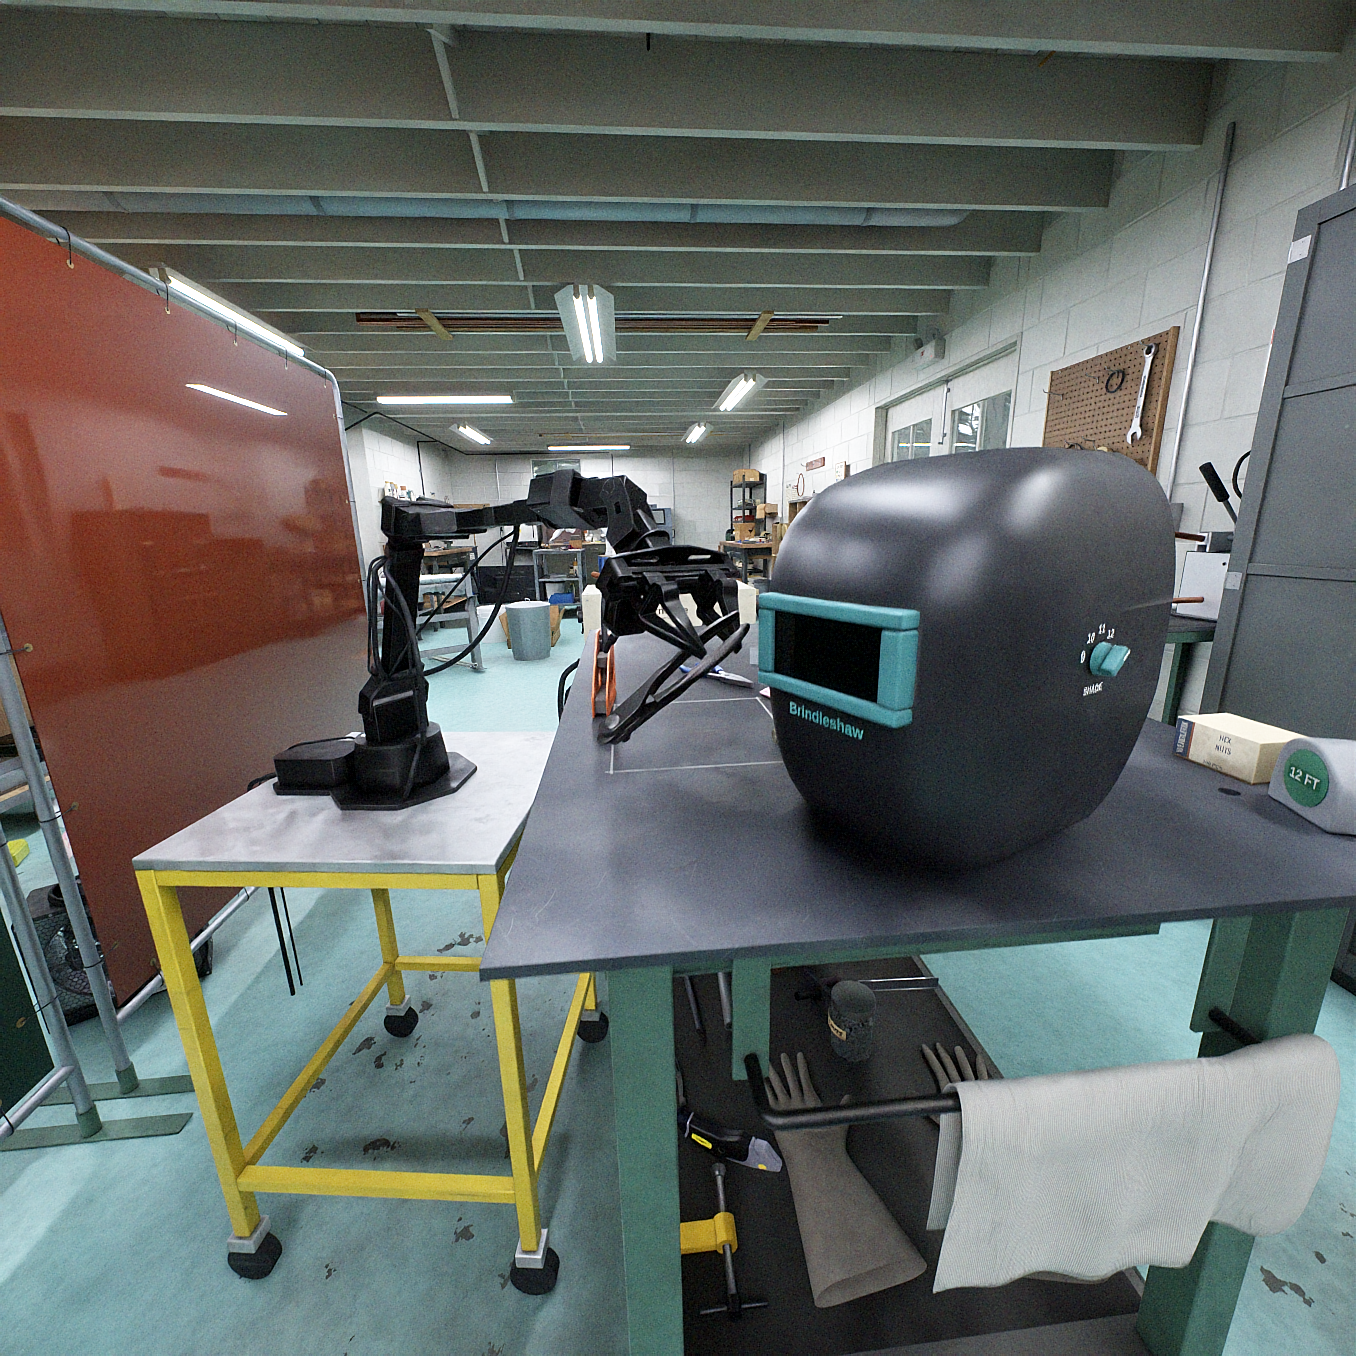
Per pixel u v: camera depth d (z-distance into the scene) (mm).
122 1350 827
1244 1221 474
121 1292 891
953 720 371
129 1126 1137
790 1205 798
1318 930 491
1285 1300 850
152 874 734
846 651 606
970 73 1911
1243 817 499
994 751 376
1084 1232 443
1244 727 588
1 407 1021
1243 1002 532
